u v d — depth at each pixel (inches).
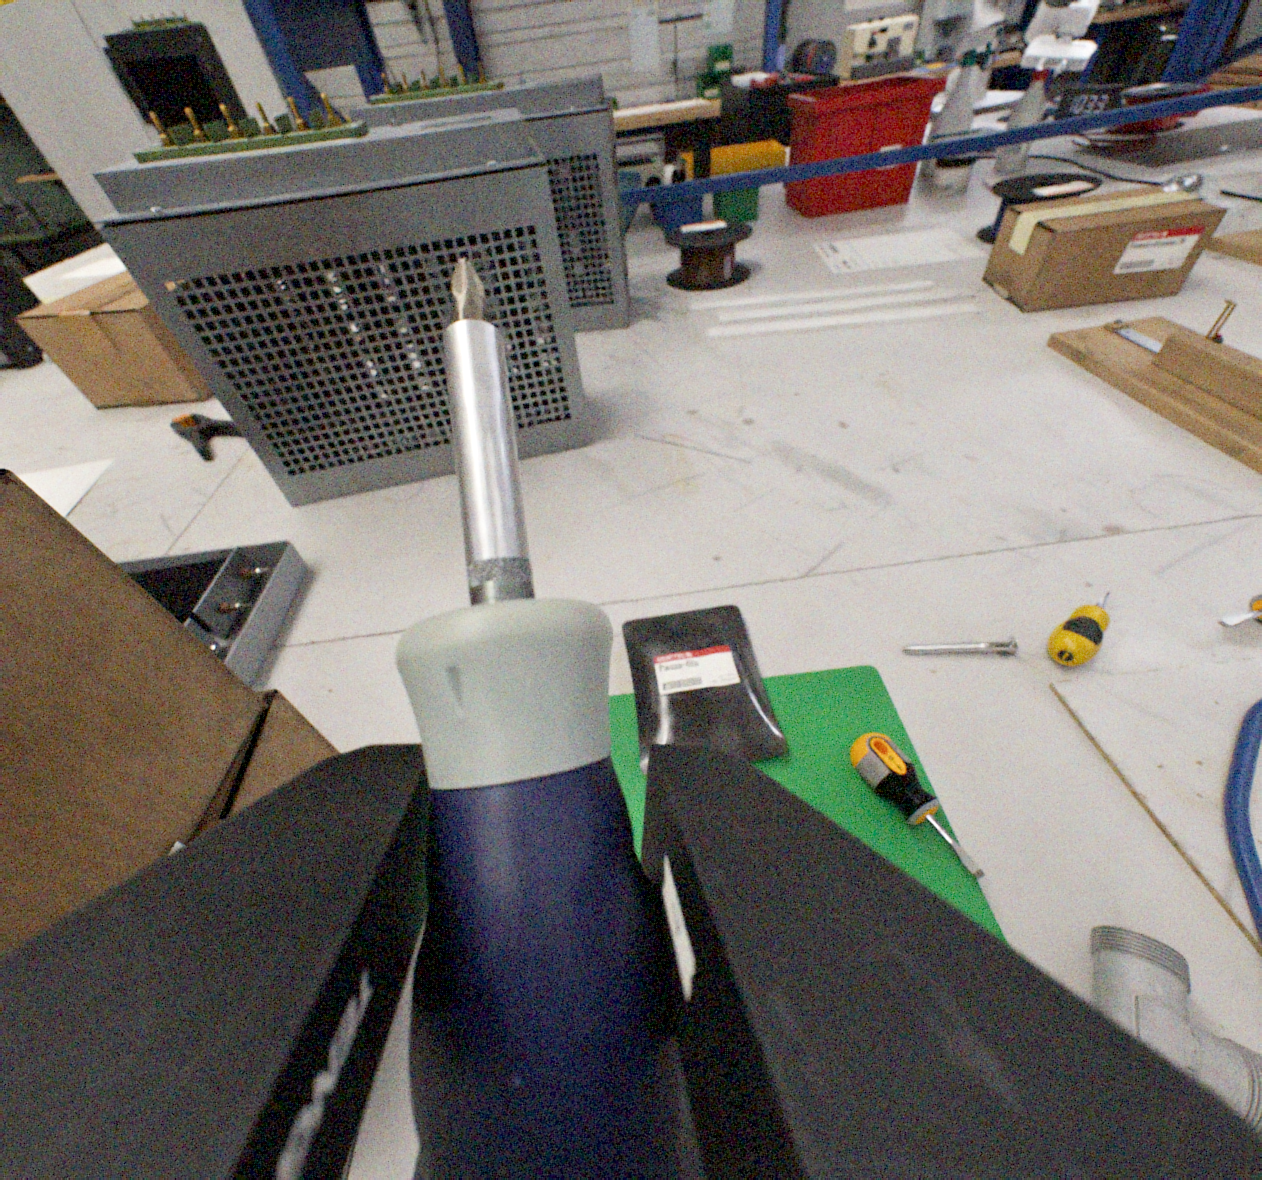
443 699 2.81
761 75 120.68
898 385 30.11
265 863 2.29
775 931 2.10
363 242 20.83
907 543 21.48
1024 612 18.60
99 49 119.82
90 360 36.05
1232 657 16.70
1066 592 19.01
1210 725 15.08
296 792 2.81
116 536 27.37
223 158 19.38
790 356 33.89
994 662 17.36
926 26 150.45
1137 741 14.95
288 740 12.04
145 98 62.63
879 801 14.57
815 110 48.88
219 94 61.92
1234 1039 11.01
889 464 25.17
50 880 7.47
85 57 120.48
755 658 18.42
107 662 8.35
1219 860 12.89
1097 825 13.81
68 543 7.98
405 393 24.98
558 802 2.77
